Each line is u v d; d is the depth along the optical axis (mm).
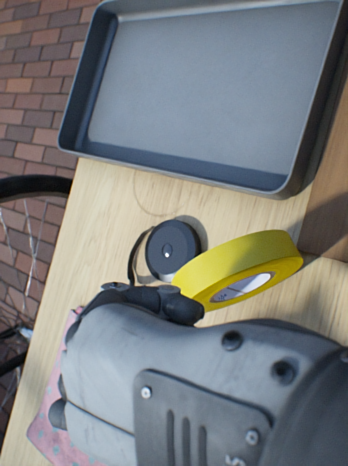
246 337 103
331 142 269
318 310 262
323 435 71
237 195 311
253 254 218
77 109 424
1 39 1888
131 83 399
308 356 95
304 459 73
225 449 93
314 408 78
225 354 102
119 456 119
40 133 1576
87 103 430
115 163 370
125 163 349
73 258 412
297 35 300
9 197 736
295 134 289
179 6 370
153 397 106
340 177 262
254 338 102
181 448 102
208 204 326
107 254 384
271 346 99
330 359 91
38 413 384
